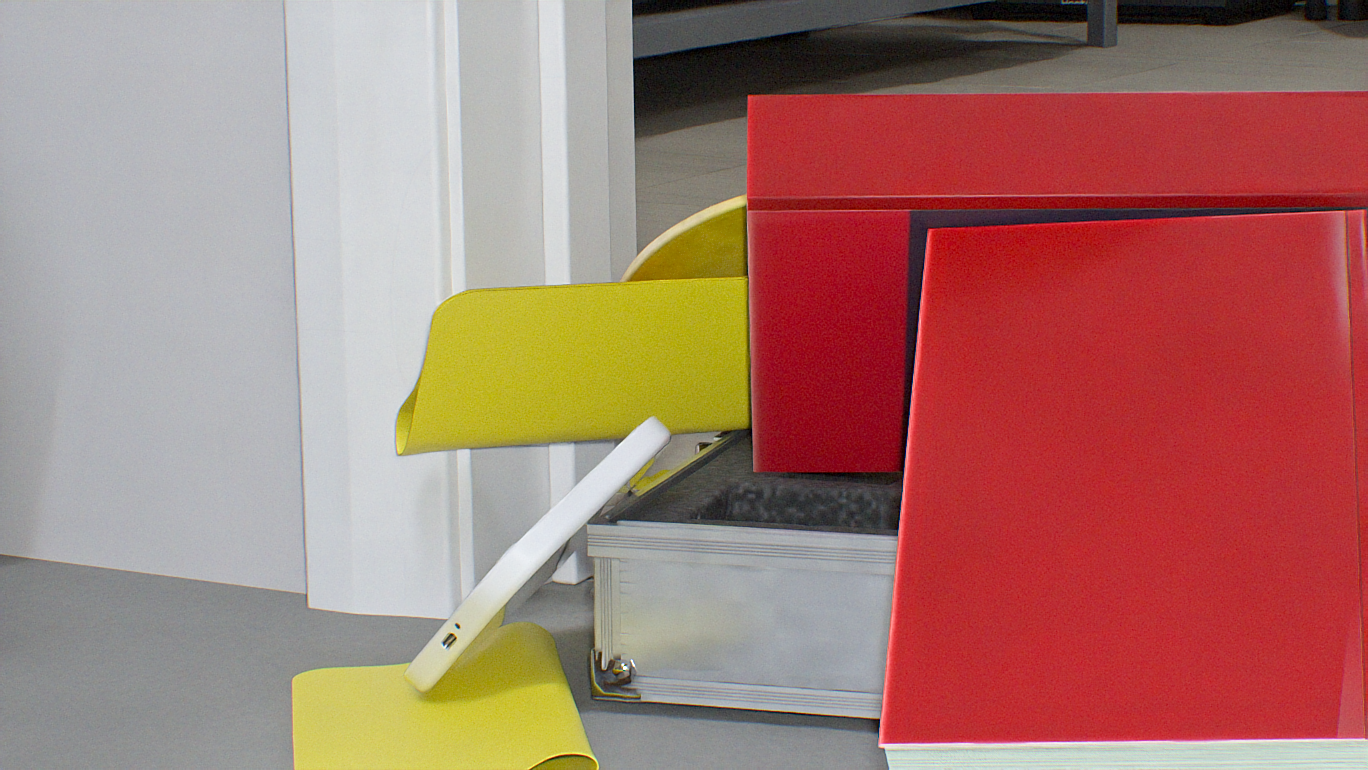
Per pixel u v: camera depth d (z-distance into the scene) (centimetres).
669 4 281.6
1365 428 87.4
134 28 113.6
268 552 114.6
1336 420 87.8
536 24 111.4
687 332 105.8
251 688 102.0
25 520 120.0
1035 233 95.2
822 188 95.5
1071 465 88.3
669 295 104.2
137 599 113.7
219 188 113.0
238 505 114.9
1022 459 88.8
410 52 106.9
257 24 111.0
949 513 87.8
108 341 116.6
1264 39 359.6
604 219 114.4
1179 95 97.7
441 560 109.9
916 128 97.1
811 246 96.9
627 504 99.8
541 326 103.6
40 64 116.0
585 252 113.4
